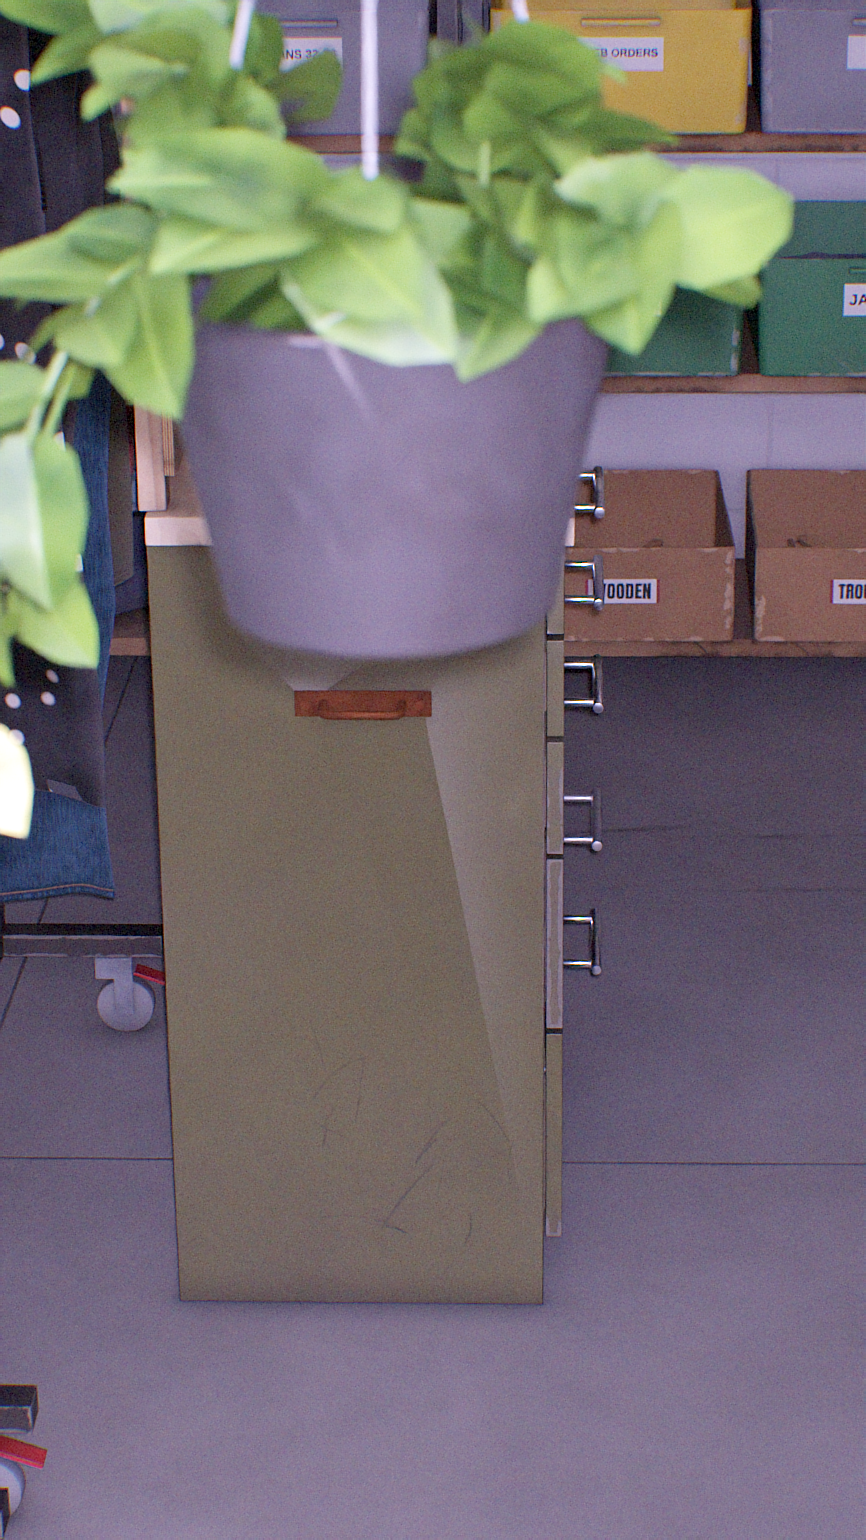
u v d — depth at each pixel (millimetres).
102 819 3898
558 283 1105
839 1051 4218
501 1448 3366
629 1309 3623
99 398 3722
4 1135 4025
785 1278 3682
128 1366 3522
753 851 4843
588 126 1260
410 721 3396
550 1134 3561
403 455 1162
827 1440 3373
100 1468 3339
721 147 5083
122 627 5457
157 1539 3221
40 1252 3755
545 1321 3601
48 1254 3750
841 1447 3360
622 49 5008
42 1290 3674
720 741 5271
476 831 3437
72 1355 3544
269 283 1165
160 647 3378
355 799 3429
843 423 5693
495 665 3371
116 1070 4189
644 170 1147
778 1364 3512
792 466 5723
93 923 4623
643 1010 4339
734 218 1138
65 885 3923
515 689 3380
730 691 5490
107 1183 3908
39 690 3748
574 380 1185
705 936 4559
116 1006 4272
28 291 1159
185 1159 3587
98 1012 4286
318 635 1207
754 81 5301
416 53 5025
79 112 3557
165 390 1145
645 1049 4230
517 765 3409
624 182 1141
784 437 5706
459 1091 3545
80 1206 3855
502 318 1145
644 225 1125
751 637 5375
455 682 3379
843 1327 3581
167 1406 3447
